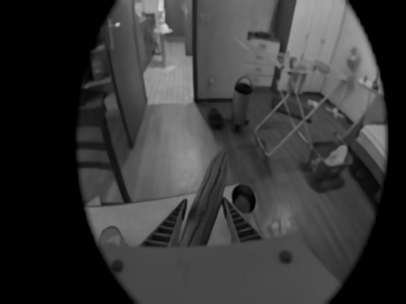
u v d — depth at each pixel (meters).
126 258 0.058
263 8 2.807
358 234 1.238
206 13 1.891
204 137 1.921
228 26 2.061
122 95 1.361
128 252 0.061
